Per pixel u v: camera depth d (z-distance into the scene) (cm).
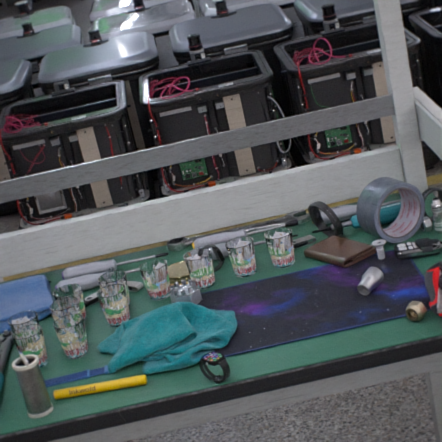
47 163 440.6
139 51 495.3
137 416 164.8
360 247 195.3
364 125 449.8
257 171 449.5
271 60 499.5
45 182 209.4
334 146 449.5
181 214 214.7
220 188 213.7
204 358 164.2
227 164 450.2
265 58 498.9
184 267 203.7
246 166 447.2
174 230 215.7
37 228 214.0
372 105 209.8
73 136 432.0
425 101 212.6
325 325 174.3
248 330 178.1
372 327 171.1
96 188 445.0
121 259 217.6
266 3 549.2
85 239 214.7
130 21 562.4
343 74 439.3
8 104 491.3
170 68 480.7
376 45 463.1
